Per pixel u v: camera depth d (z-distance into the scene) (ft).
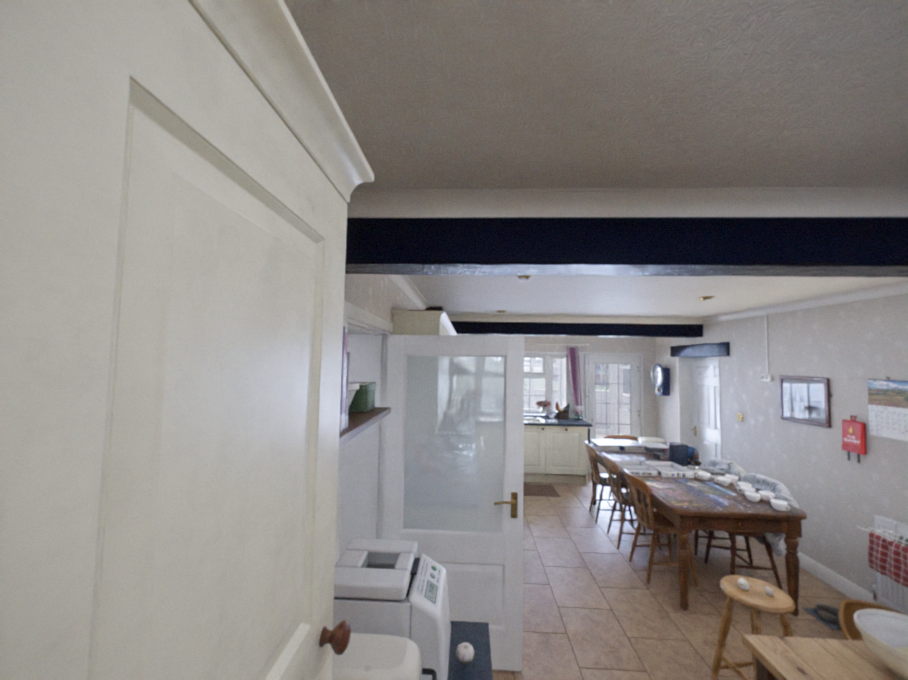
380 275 7.461
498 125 3.242
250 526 1.214
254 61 1.183
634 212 4.560
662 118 3.111
